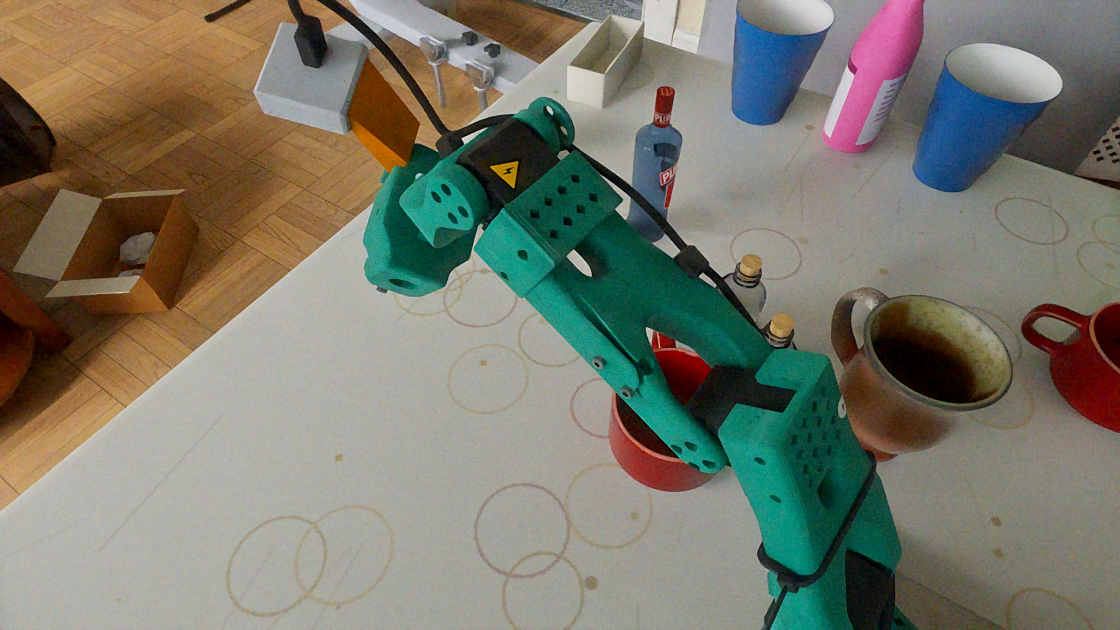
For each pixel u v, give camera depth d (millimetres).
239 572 433
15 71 2147
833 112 683
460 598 422
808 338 549
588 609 417
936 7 981
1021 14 928
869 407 424
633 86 783
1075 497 461
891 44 610
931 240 619
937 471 474
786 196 659
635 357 241
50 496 467
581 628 410
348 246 620
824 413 235
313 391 520
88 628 412
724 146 710
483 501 462
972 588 423
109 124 1962
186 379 528
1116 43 891
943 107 603
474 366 534
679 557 437
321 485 470
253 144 1897
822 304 572
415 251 299
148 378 1397
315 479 473
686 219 639
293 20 2343
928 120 634
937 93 611
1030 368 529
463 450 487
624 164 692
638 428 489
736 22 667
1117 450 483
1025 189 663
